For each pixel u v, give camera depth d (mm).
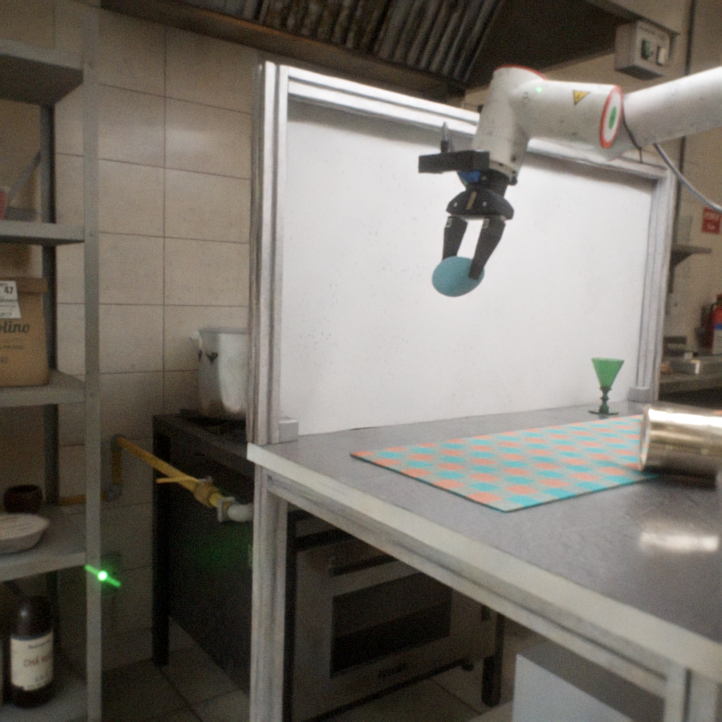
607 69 3216
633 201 1777
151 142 2010
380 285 1340
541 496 923
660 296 1819
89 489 1556
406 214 1355
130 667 2124
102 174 1940
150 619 2169
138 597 2138
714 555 739
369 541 937
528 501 898
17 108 1805
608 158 1067
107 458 2035
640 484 1013
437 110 1313
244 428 1979
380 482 973
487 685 1985
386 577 1663
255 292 1160
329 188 1243
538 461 1118
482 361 1527
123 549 2093
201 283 2148
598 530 805
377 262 1330
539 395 1647
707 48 3691
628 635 612
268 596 1196
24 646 1599
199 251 2133
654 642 592
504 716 1557
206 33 2056
